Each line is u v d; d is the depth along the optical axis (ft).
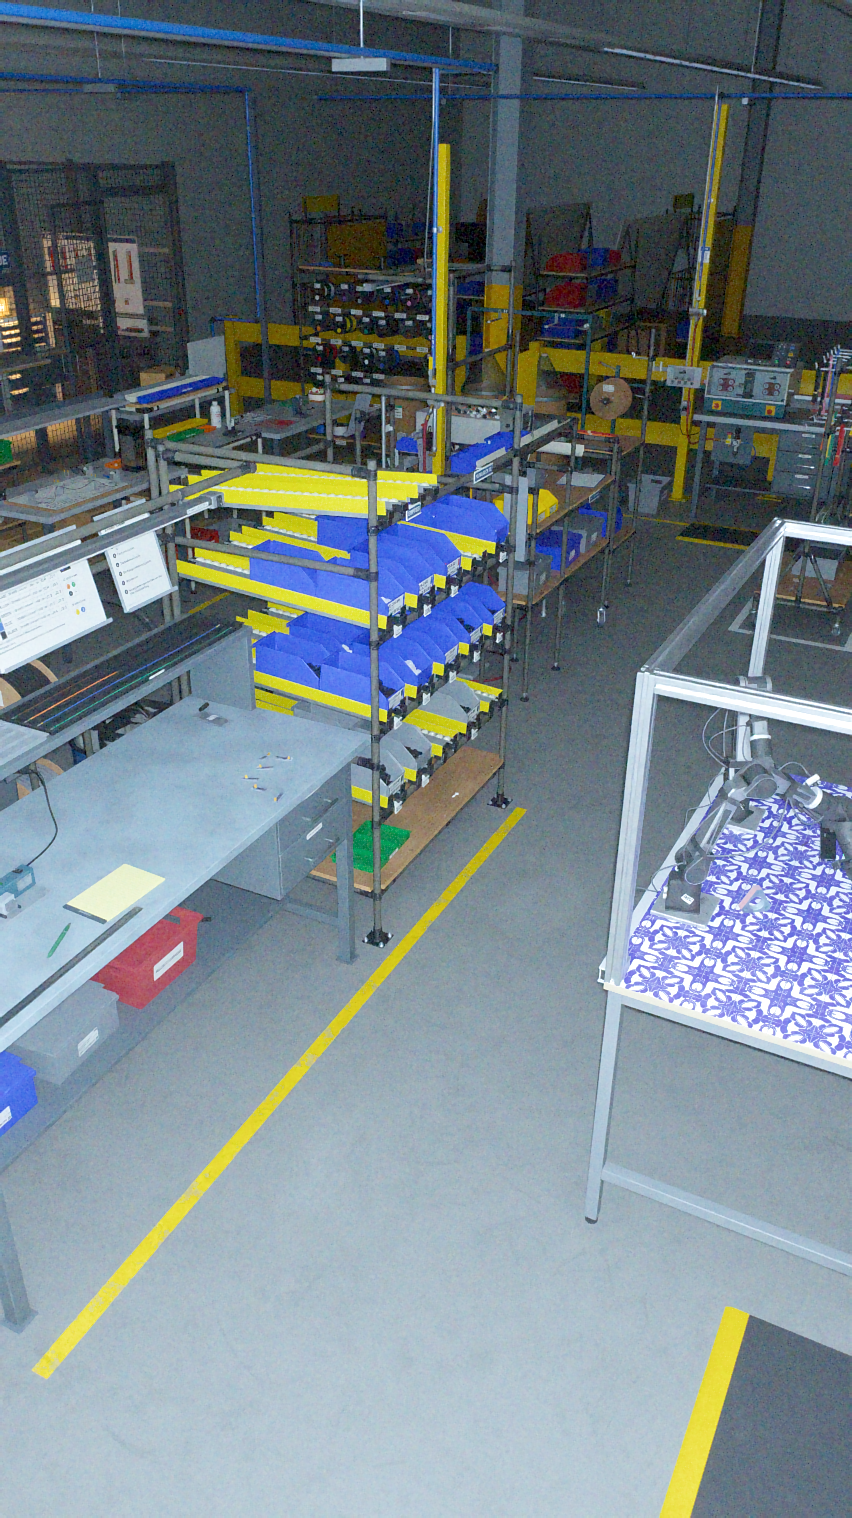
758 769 9.534
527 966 13.802
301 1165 11.116
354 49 13.582
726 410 28.698
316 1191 10.845
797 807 10.710
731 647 22.458
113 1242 10.330
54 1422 8.887
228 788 11.529
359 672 13.414
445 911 14.763
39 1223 10.502
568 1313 9.745
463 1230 10.473
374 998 13.269
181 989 12.368
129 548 11.816
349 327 33.989
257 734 12.566
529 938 14.282
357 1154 11.242
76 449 35.940
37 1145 11.308
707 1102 11.884
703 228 28.410
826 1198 10.822
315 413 27.693
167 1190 10.841
